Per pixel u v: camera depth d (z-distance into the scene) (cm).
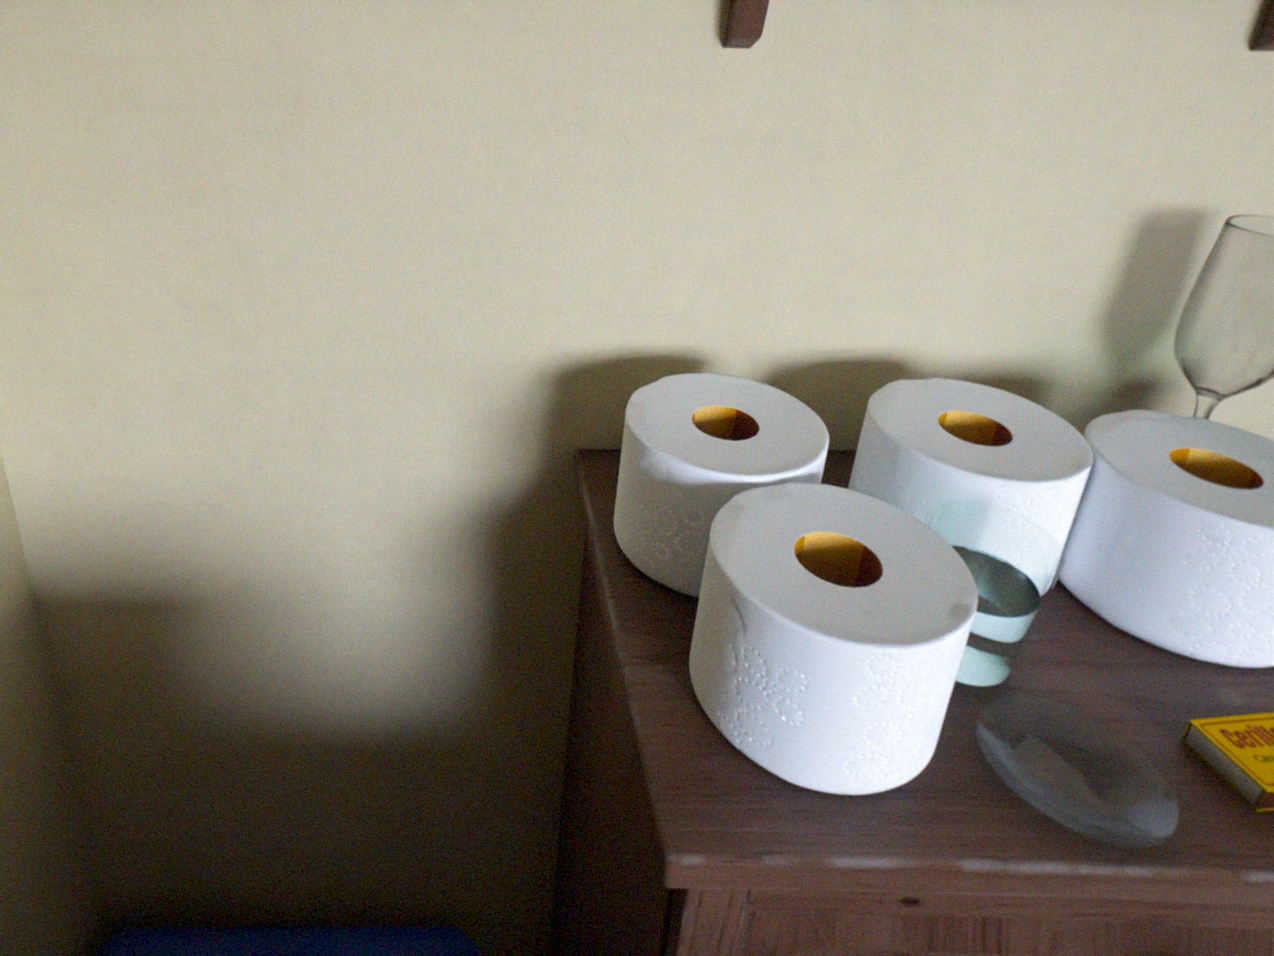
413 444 71.5
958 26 58.6
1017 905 43.3
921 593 42.7
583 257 65.1
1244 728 45.9
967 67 59.6
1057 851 41.1
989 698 48.8
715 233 64.3
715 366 68.7
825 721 41.5
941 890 41.0
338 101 60.5
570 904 81.2
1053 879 40.7
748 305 66.6
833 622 40.9
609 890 62.1
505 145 61.7
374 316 66.9
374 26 58.5
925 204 63.5
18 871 75.7
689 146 61.8
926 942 44.9
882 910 43.5
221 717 83.6
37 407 70.0
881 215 63.8
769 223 64.0
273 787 87.5
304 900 94.3
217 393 69.5
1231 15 58.4
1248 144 61.8
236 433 71.0
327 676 81.6
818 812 42.5
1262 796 43.0
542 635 79.6
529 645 80.1
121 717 83.6
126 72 59.6
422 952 86.9
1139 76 59.9
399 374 68.9
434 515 74.3
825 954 45.1
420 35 58.7
